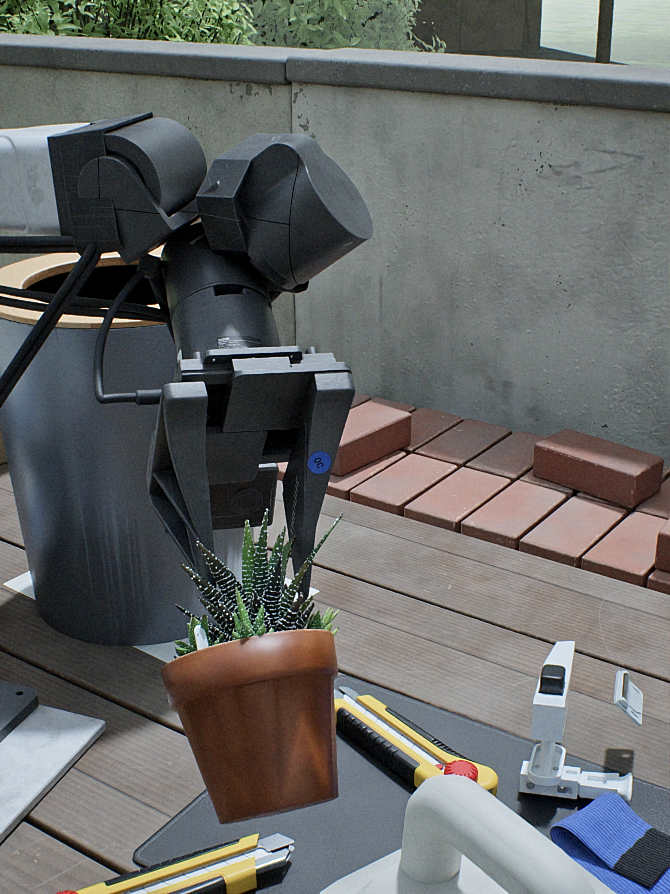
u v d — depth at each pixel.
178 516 0.665
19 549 1.255
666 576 1.879
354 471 2.248
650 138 2.185
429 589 1.178
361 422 2.291
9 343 0.981
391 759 0.914
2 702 0.973
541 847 0.432
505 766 0.923
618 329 2.343
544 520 2.059
